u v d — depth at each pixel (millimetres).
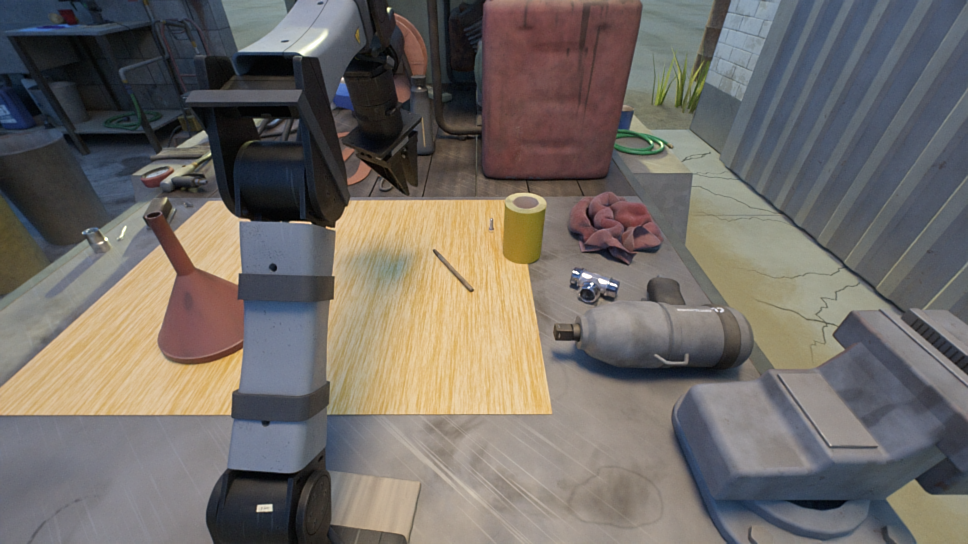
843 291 1848
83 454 486
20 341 632
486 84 946
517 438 500
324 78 321
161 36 3134
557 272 764
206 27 3136
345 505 429
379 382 565
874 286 1839
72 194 2093
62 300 708
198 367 587
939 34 1575
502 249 823
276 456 301
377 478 451
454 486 454
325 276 328
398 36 544
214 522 304
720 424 407
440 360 596
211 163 1189
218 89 288
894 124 1729
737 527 404
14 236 1826
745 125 2689
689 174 1247
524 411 528
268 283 307
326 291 331
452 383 563
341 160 344
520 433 505
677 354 531
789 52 2331
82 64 3300
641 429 508
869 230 1840
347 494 438
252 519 294
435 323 656
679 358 538
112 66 2791
